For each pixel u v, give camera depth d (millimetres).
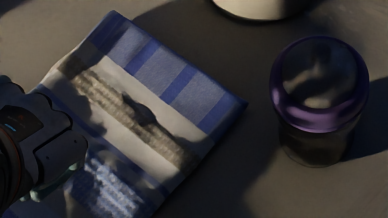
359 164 687
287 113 613
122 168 688
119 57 747
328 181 681
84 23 796
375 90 727
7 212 664
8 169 424
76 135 541
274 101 625
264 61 755
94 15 801
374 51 751
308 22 776
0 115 518
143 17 795
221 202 678
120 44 755
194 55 765
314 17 778
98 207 670
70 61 744
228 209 674
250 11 764
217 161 700
